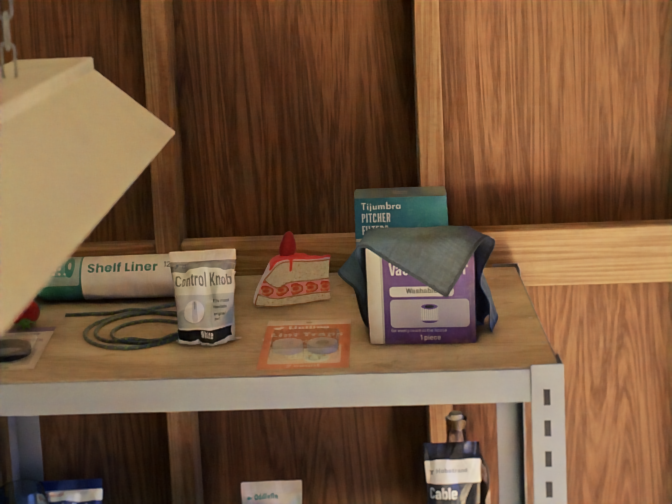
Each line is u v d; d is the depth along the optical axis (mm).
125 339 1684
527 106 2047
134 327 1758
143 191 2098
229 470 2155
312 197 2085
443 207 1835
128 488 2169
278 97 2066
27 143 838
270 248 2009
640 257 1980
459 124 2057
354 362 1577
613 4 2019
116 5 2059
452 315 1622
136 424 2153
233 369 1573
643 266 1982
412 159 2068
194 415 2097
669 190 2054
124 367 1600
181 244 2017
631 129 2044
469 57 2041
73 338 1723
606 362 2097
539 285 1997
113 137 987
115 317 1791
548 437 1538
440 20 2036
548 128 2050
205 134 2080
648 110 2038
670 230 1972
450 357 1578
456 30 2037
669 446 2111
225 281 1661
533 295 2088
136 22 2061
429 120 1968
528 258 1990
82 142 922
